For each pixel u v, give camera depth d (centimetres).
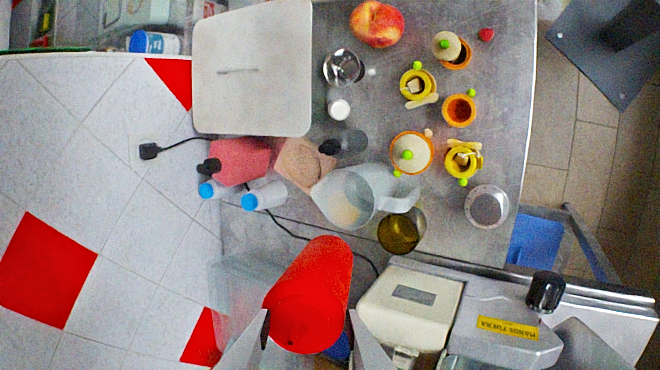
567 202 112.5
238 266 91.7
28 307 46.4
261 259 86.1
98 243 61.2
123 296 68.0
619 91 91.5
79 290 57.4
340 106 60.8
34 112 44.4
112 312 65.4
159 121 70.7
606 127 98.7
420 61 55.0
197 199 85.7
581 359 33.5
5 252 42.2
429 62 54.3
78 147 54.2
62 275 53.7
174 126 74.9
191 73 75.8
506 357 37.9
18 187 43.9
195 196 85.0
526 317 43.4
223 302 101.1
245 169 70.4
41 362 48.1
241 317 97.2
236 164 66.9
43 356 48.7
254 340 15.7
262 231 83.5
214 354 99.9
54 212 51.3
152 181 72.1
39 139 46.4
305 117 57.7
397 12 49.5
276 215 79.9
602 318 42.0
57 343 52.2
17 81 40.0
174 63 70.6
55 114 48.4
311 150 69.6
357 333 16.7
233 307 98.0
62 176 52.0
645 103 86.9
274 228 81.1
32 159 45.8
